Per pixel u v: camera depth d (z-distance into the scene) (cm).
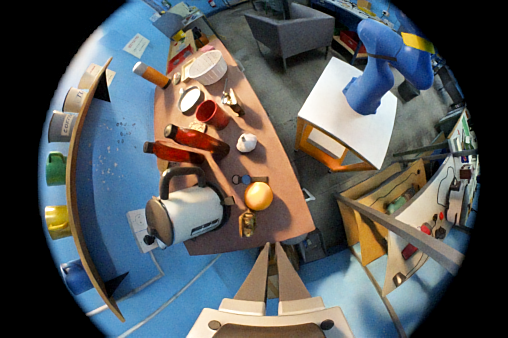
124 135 33.7
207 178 42.7
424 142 68.6
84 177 13.8
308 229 34.7
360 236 63.6
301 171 120.4
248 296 6.1
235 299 5.7
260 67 127.3
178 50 71.6
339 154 82.3
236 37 136.0
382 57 11.0
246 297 6.0
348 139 41.2
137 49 30.3
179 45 74.1
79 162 11.7
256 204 30.6
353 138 40.5
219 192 39.7
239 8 134.8
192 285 38.4
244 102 38.8
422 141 70.3
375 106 31.2
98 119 19.0
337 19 56.6
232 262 71.7
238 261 77.7
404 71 8.3
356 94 32.7
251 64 130.2
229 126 40.3
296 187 35.5
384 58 10.7
